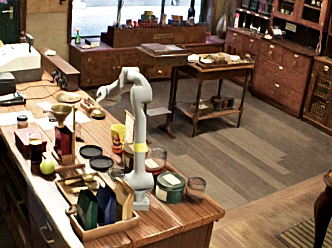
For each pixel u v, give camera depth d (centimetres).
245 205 341.2
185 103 480.3
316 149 453.4
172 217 167.6
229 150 431.5
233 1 652.3
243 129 483.7
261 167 404.5
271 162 415.9
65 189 175.8
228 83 635.4
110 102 201.2
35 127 214.0
